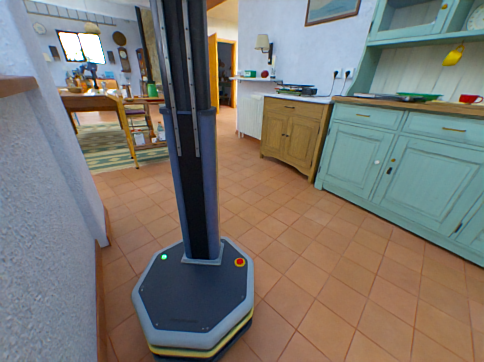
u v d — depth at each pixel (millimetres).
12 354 346
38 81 806
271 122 2406
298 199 1851
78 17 7019
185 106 555
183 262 868
